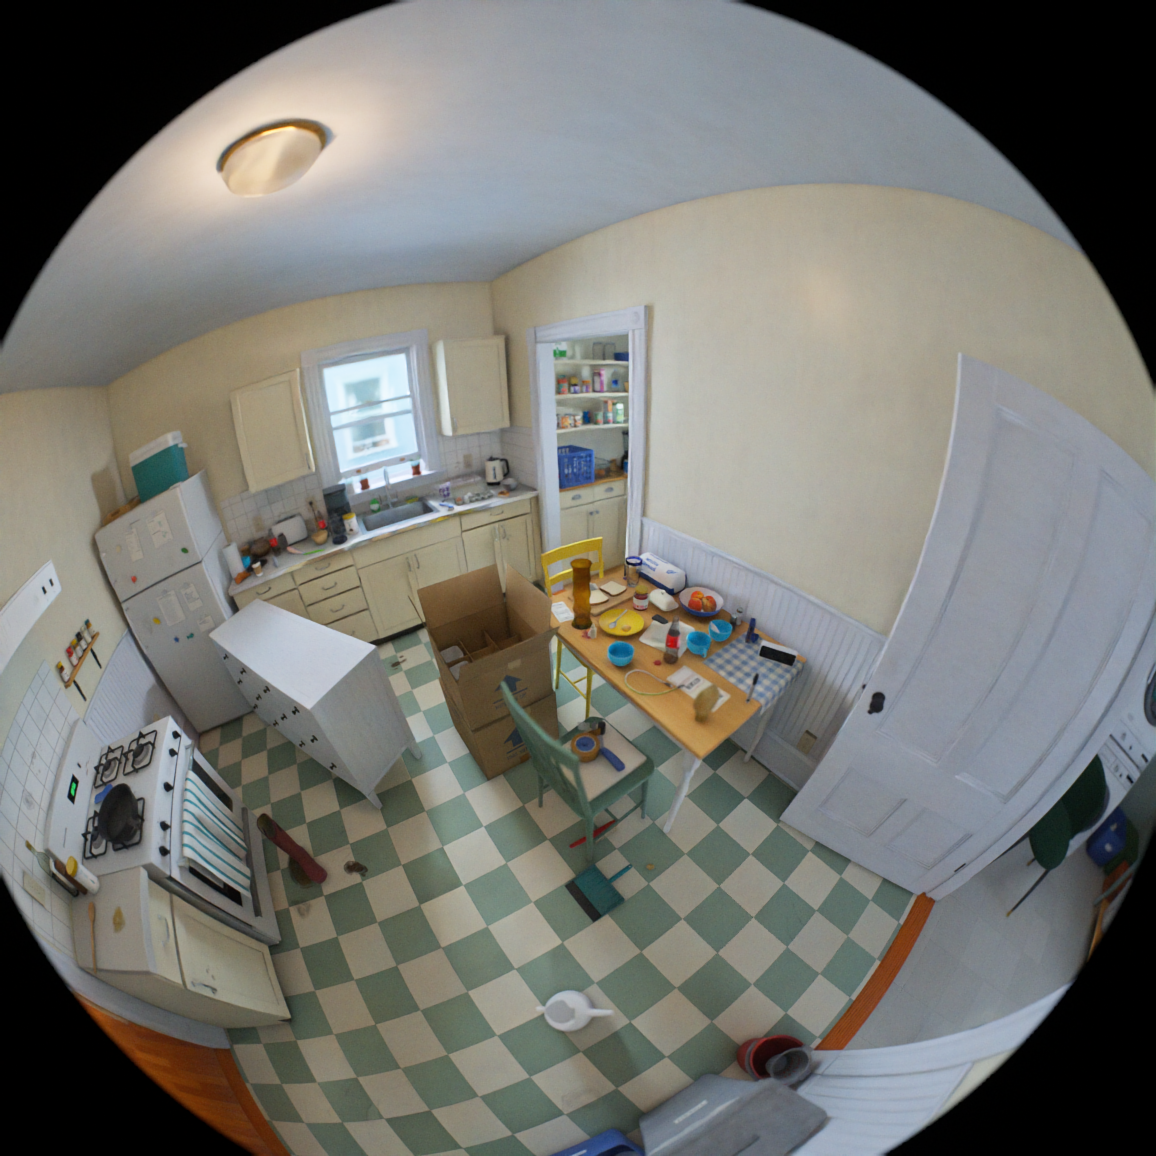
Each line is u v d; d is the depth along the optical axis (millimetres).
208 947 550
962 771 814
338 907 1235
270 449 1955
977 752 753
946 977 536
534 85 303
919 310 607
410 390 2677
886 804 1111
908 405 815
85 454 870
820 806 1374
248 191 309
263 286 1201
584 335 1944
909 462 894
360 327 2124
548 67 227
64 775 425
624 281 1536
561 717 2280
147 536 1312
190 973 365
